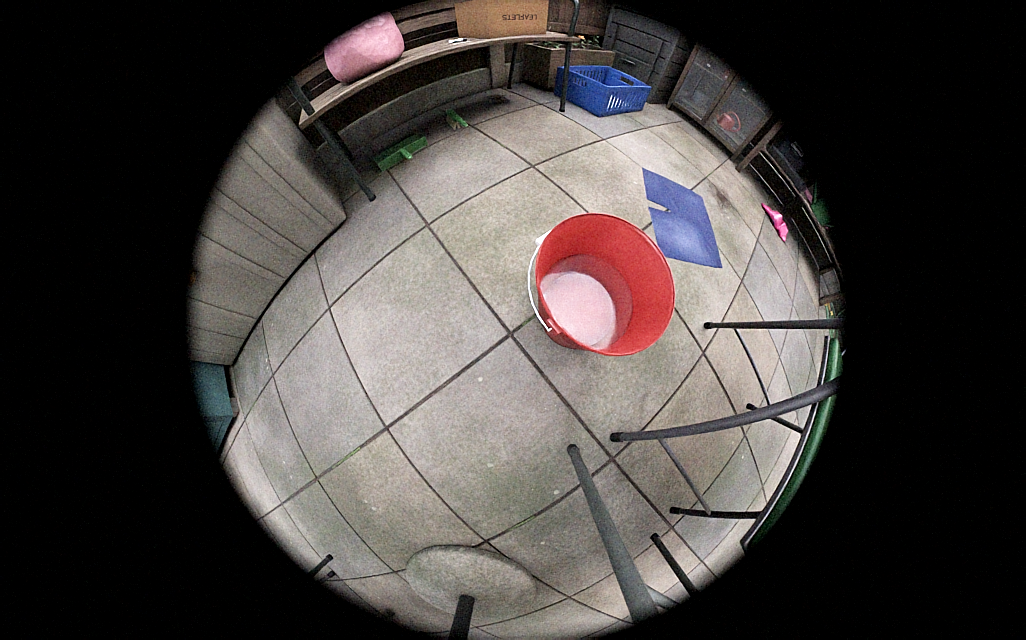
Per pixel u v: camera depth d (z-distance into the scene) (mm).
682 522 397
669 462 462
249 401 471
